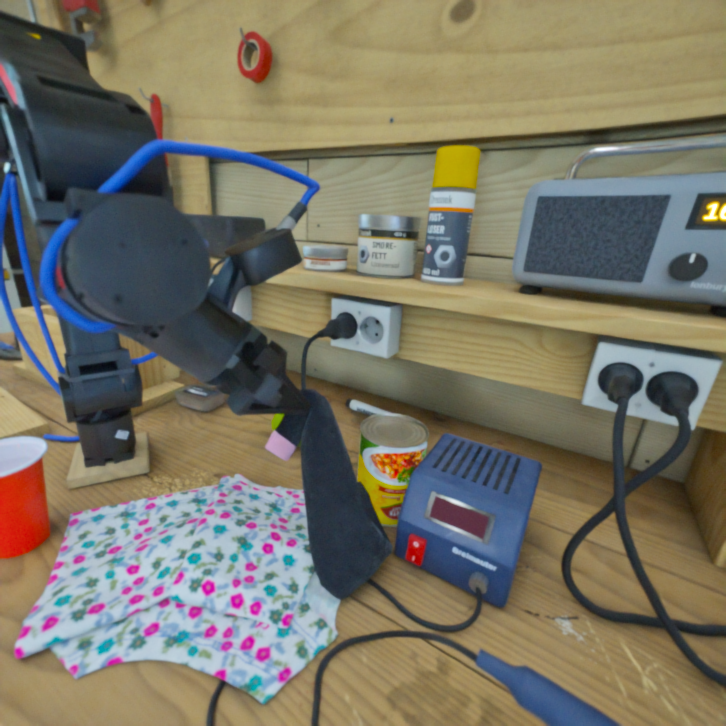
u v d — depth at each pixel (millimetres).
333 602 342
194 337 266
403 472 410
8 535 364
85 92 245
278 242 280
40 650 299
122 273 184
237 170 807
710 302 396
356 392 778
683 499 509
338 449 362
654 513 479
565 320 414
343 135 635
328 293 620
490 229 586
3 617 322
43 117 204
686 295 400
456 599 353
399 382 741
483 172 570
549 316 421
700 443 519
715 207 371
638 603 361
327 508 357
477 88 521
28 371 749
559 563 398
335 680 286
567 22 459
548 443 626
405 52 555
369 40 576
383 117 594
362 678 288
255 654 294
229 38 698
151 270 191
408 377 728
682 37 419
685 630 337
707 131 448
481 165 569
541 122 494
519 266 479
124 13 812
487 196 576
